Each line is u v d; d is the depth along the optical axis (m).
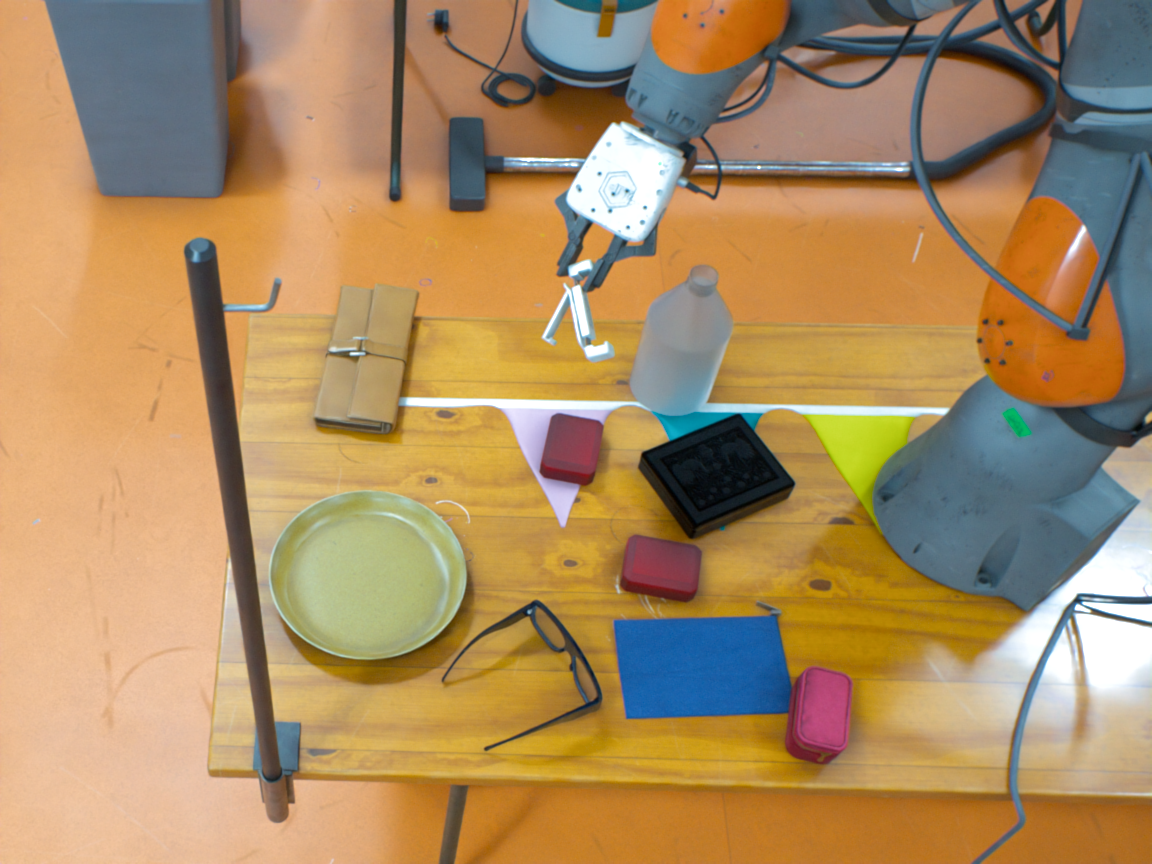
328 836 2.294
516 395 1.803
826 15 1.390
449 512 1.709
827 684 1.524
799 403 1.788
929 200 1.321
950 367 1.815
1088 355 1.315
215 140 2.931
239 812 2.318
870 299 2.887
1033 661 1.587
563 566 1.665
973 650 1.596
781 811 2.302
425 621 1.622
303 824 2.305
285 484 1.736
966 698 1.564
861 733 1.544
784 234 2.989
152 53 2.727
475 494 1.723
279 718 1.567
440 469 1.743
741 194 3.054
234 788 2.341
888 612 1.624
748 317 2.868
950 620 1.617
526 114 3.202
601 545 1.680
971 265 2.932
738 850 2.268
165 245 3.005
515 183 3.085
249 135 3.182
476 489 1.726
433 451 1.758
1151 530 1.677
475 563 1.670
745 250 2.966
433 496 1.722
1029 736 1.539
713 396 1.796
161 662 2.470
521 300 2.903
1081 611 1.620
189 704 2.425
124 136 2.924
